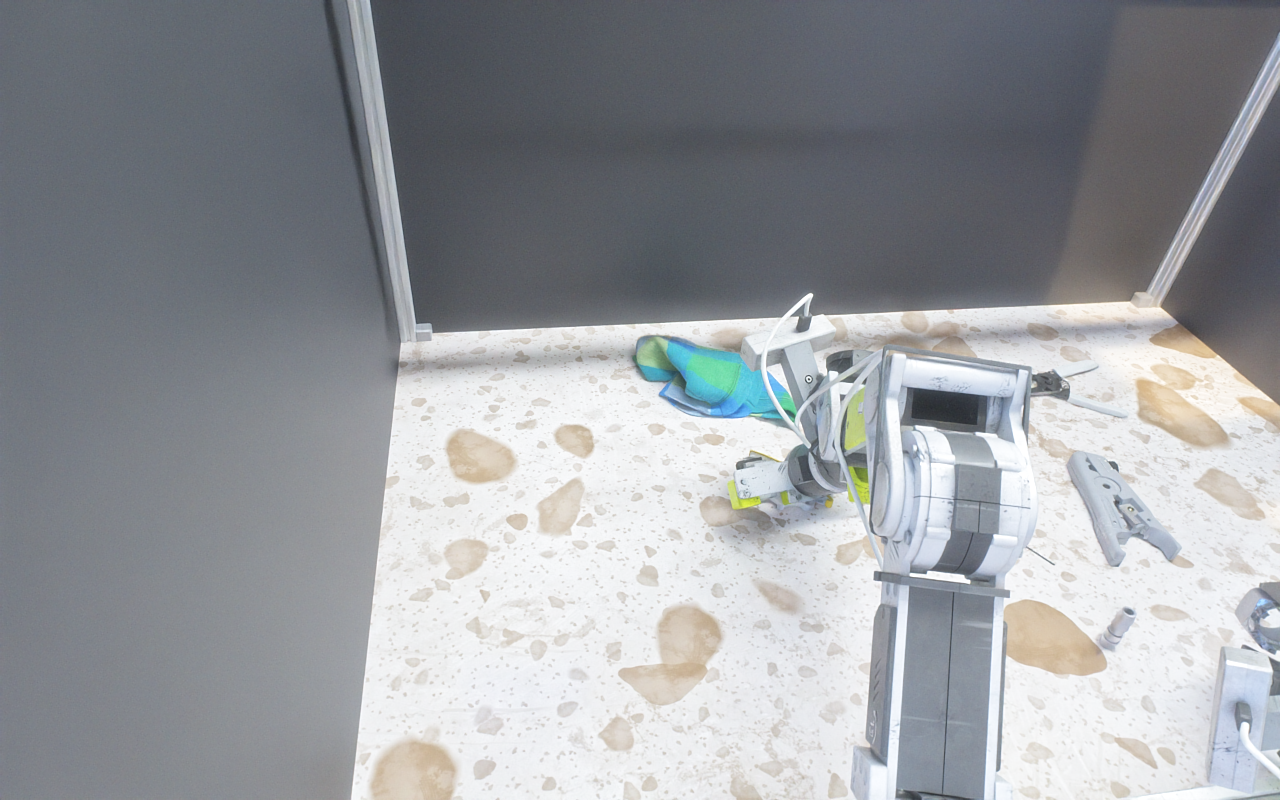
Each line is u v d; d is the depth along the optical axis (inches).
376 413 33.07
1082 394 41.59
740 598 30.58
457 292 41.72
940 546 16.98
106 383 10.98
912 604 17.51
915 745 17.07
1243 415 40.86
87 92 10.95
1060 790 25.43
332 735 22.35
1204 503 35.78
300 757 19.12
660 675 27.89
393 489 34.10
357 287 30.50
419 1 33.05
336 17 29.59
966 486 16.60
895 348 18.68
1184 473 37.25
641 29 35.03
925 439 17.55
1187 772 26.09
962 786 16.91
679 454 36.63
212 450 14.71
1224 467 37.71
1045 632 30.04
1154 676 28.80
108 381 11.04
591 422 38.06
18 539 8.83
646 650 28.64
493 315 42.91
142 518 11.79
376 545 31.17
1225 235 44.07
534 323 43.61
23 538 8.92
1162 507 35.46
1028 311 47.67
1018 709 27.54
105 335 11.03
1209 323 45.41
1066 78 39.42
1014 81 39.12
